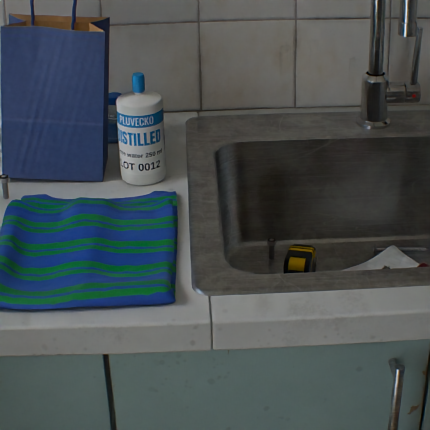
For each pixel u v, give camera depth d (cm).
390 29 148.6
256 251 147.8
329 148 144.0
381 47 141.2
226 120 149.6
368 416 113.5
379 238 150.2
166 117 151.8
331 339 102.9
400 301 103.6
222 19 146.7
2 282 104.7
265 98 153.1
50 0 143.8
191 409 111.6
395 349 109.0
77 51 123.2
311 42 149.1
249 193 146.4
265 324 101.6
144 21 146.2
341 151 144.3
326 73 151.6
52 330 100.8
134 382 109.4
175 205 123.6
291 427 113.7
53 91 126.0
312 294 105.4
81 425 112.1
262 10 146.3
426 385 113.0
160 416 111.9
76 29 127.9
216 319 101.4
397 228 149.9
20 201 122.0
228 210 145.7
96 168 130.6
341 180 146.2
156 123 126.8
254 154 143.9
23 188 130.2
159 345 102.2
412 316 102.1
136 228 117.3
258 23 147.3
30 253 112.5
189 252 114.1
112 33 146.9
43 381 108.8
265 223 148.5
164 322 101.2
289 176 145.6
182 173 133.4
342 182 146.4
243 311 102.7
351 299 104.3
